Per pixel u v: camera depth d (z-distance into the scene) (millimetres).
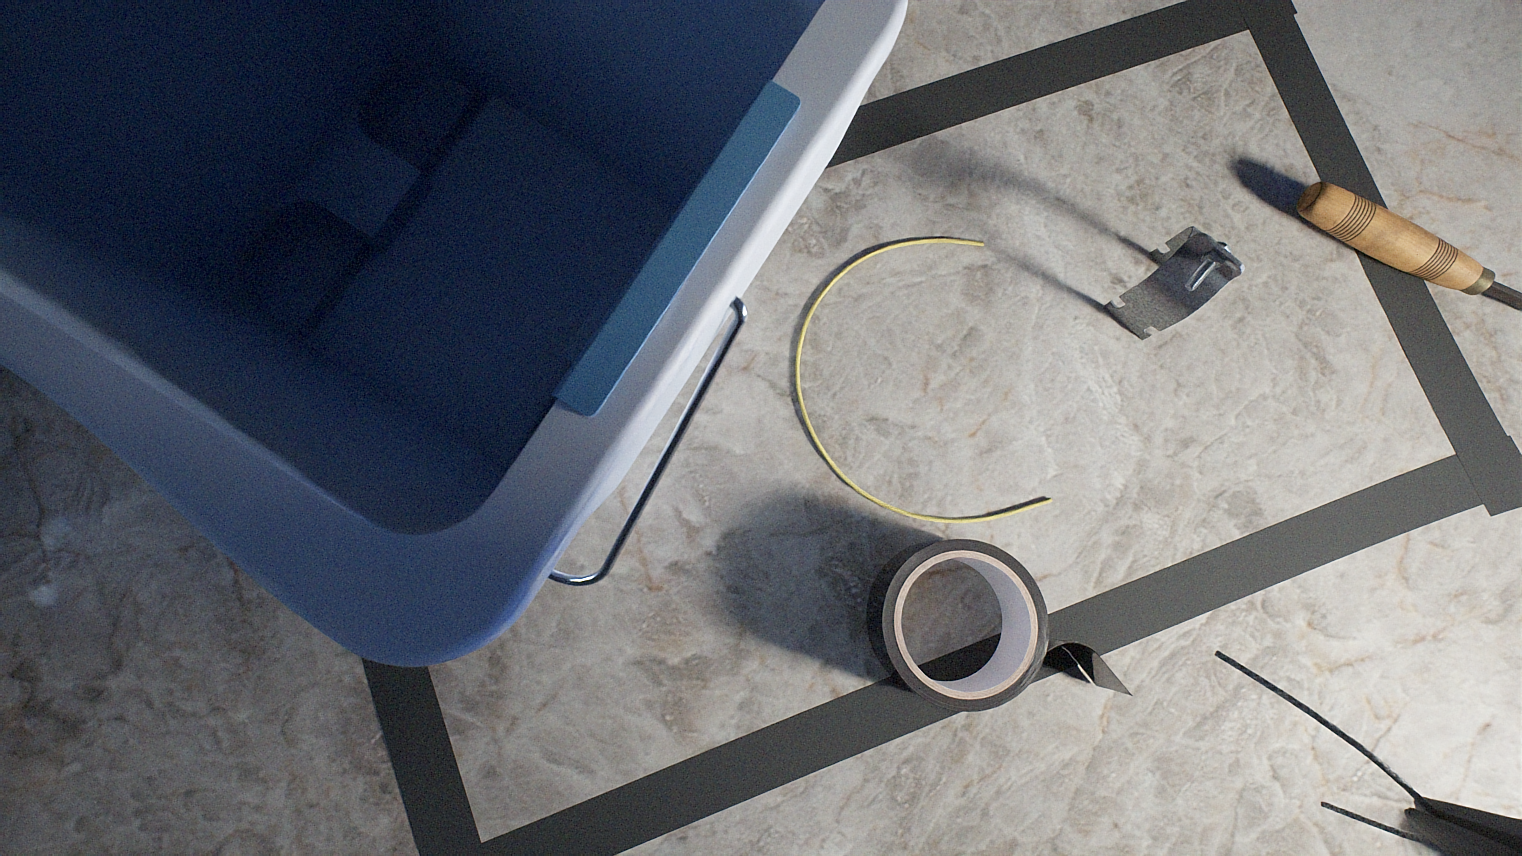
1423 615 621
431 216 611
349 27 550
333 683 579
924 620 604
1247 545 623
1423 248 634
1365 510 631
